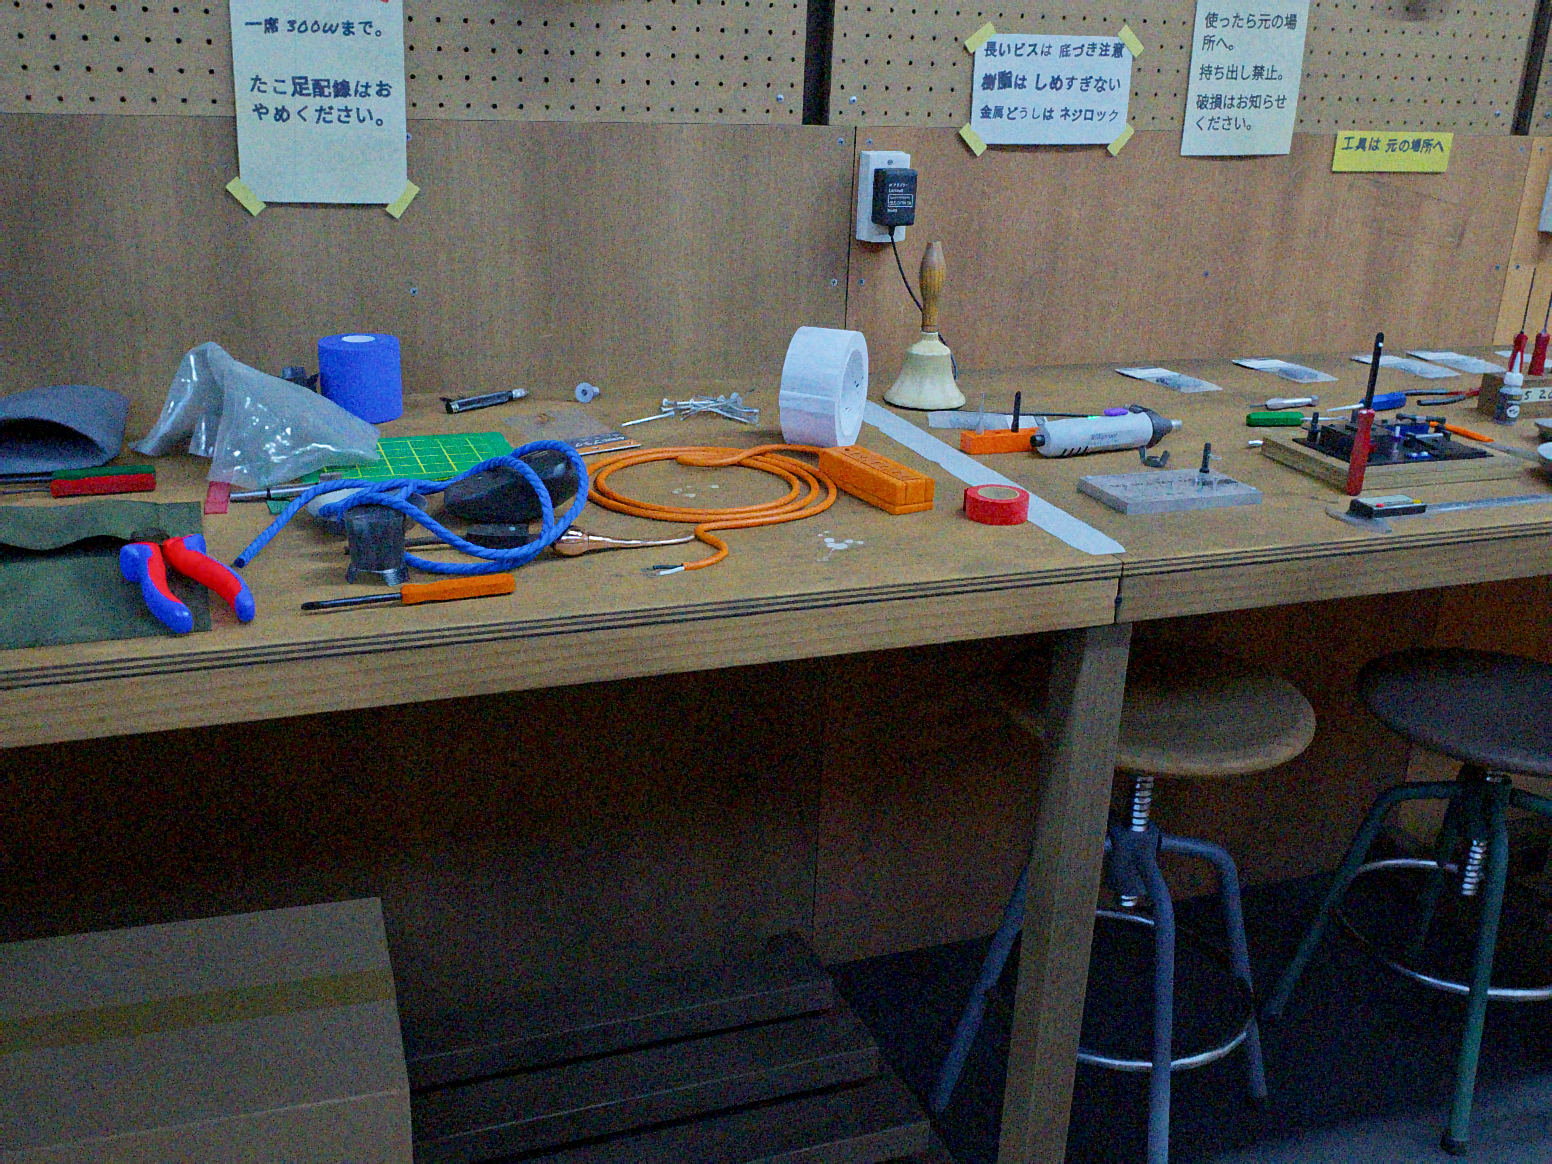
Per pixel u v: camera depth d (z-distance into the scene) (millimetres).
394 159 1436
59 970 1340
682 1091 1566
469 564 1041
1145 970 1966
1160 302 1790
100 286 1388
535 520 1160
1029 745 1944
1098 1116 1699
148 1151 1156
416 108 1432
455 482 1168
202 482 1218
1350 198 1834
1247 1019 1582
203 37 1350
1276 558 1173
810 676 1794
